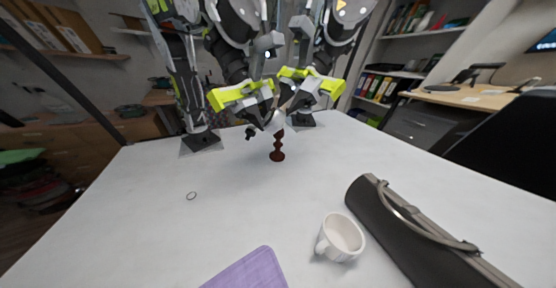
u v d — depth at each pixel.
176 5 0.276
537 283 0.355
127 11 1.196
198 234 0.386
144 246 0.373
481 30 1.456
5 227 1.245
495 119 0.780
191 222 0.411
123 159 0.626
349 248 0.346
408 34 1.699
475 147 0.843
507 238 0.411
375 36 1.966
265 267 0.330
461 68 1.646
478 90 1.424
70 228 0.420
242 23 0.205
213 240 0.375
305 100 0.316
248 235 0.382
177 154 0.649
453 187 0.519
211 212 0.432
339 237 0.375
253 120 0.287
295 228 0.396
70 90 0.547
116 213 0.442
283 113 0.251
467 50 1.553
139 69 1.385
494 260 0.374
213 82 1.632
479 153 0.837
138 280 0.328
